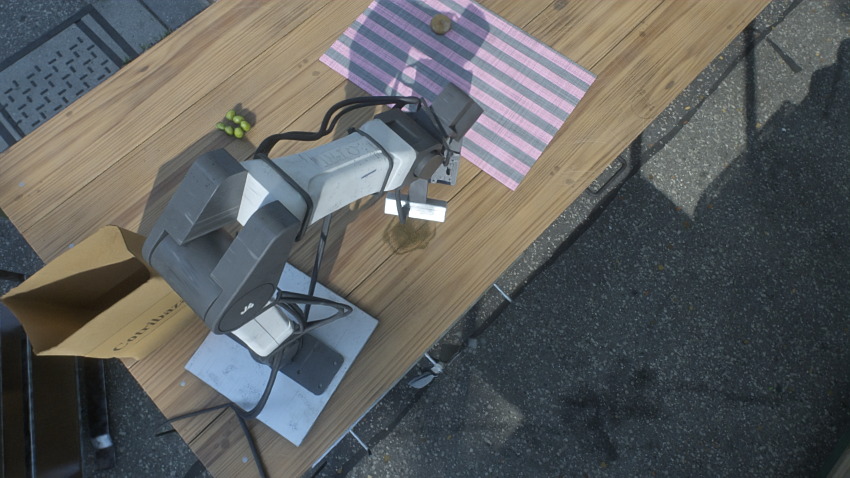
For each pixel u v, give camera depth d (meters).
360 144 0.438
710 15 0.923
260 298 0.380
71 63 1.835
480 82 0.867
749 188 1.758
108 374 1.525
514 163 0.825
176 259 0.349
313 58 0.875
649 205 1.730
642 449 1.503
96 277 0.650
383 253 0.777
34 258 1.621
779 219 1.727
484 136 0.838
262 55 0.874
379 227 0.789
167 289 0.611
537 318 1.608
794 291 1.654
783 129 1.829
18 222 0.777
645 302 1.632
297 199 0.353
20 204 0.785
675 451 1.504
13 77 1.812
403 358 0.733
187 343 0.731
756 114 1.844
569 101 0.861
